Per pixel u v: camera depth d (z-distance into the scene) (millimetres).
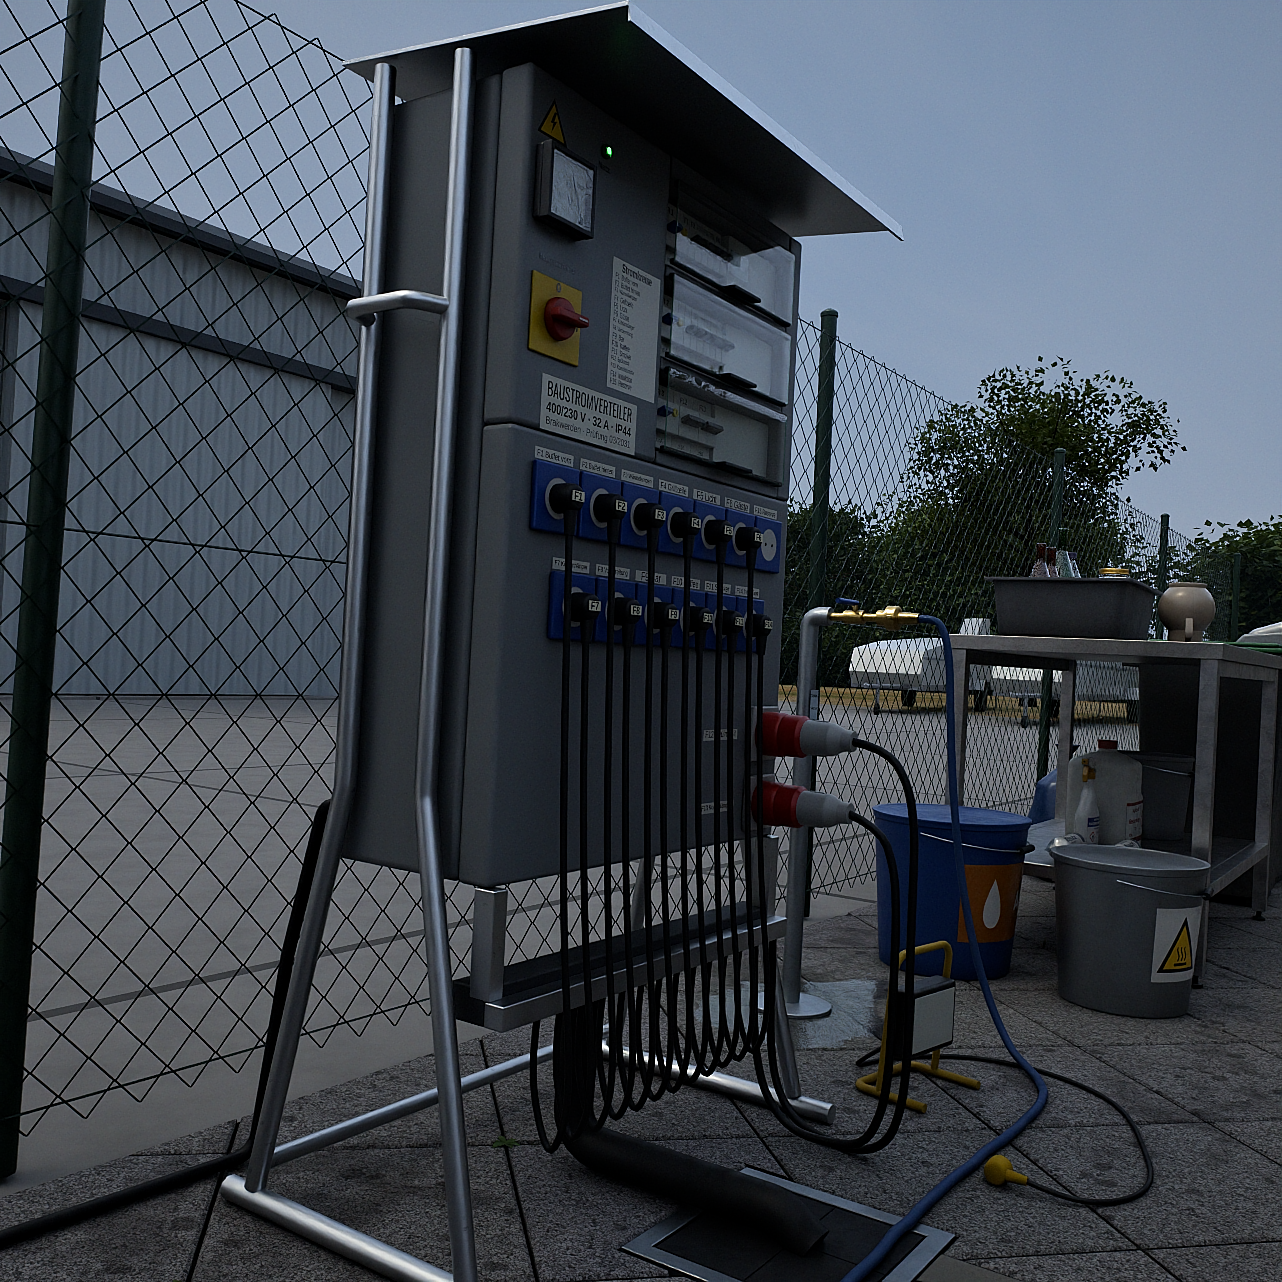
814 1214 1632
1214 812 4136
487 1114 1919
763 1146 1849
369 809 1525
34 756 1617
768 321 1906
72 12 1627
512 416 1417
